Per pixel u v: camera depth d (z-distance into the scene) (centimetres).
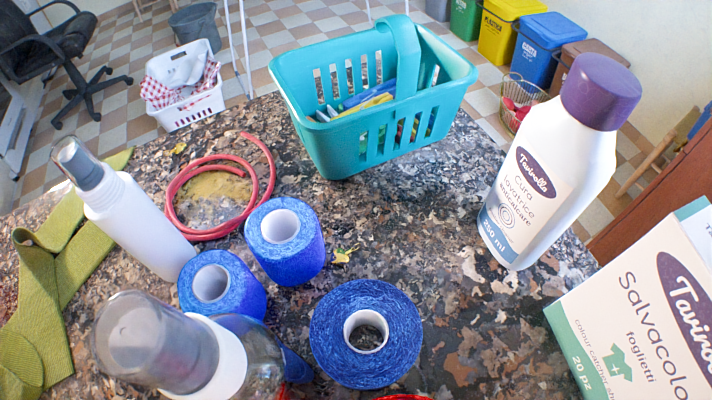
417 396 18.1
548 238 21.4
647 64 130.6
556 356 22.6
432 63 33.0
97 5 257.3
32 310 24.3
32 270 26.9
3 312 24.5
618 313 16.5
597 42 142.8
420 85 36.4
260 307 24.0
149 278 27.0
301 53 30.4
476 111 168.2
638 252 14.5
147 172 33.7
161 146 35.8
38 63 135.9
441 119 31.1
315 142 26.7
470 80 27.2
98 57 226.3
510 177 21.8
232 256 22.6
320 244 25.0
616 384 17.0
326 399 21.9
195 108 152.0
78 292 26.1
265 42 212.0
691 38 103.6
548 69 162.7
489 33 182.1
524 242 22.9
